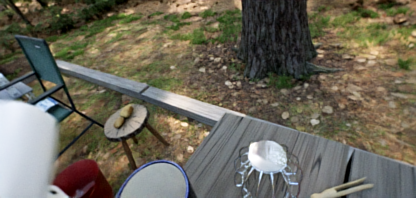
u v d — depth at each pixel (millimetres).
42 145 70
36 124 72
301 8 1535
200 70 2246
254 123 462
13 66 3947
